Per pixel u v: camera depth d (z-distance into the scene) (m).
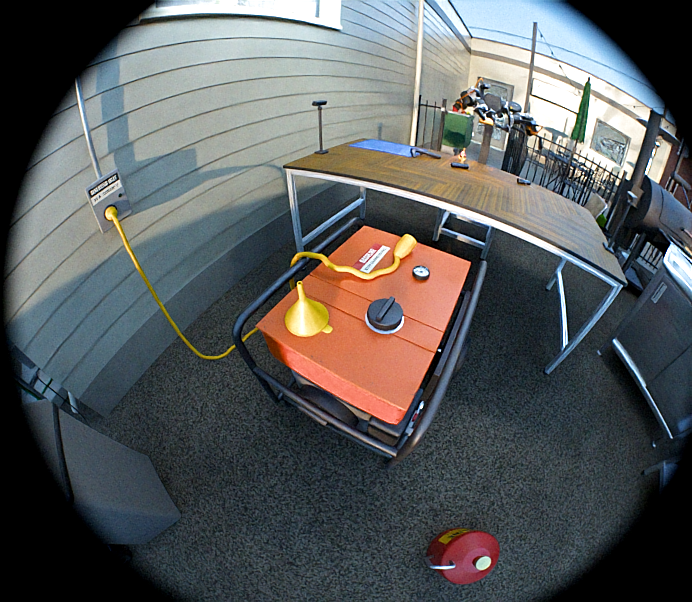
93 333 0.721
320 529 0.674
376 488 0.812
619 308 1.505
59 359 0.525
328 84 1.463
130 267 0.865
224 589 0.380
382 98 2.147
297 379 0.814
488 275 1.720
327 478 0.838
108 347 0.820
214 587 0.373
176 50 0.501
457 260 0.848
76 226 0.522
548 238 0.755
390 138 2.698
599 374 1.090
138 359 1.023
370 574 0.529
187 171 0.961
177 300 1.209
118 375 0.895
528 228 0.789
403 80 2.298
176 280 1.165
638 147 2.940
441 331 0.639
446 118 4.108
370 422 0.639
